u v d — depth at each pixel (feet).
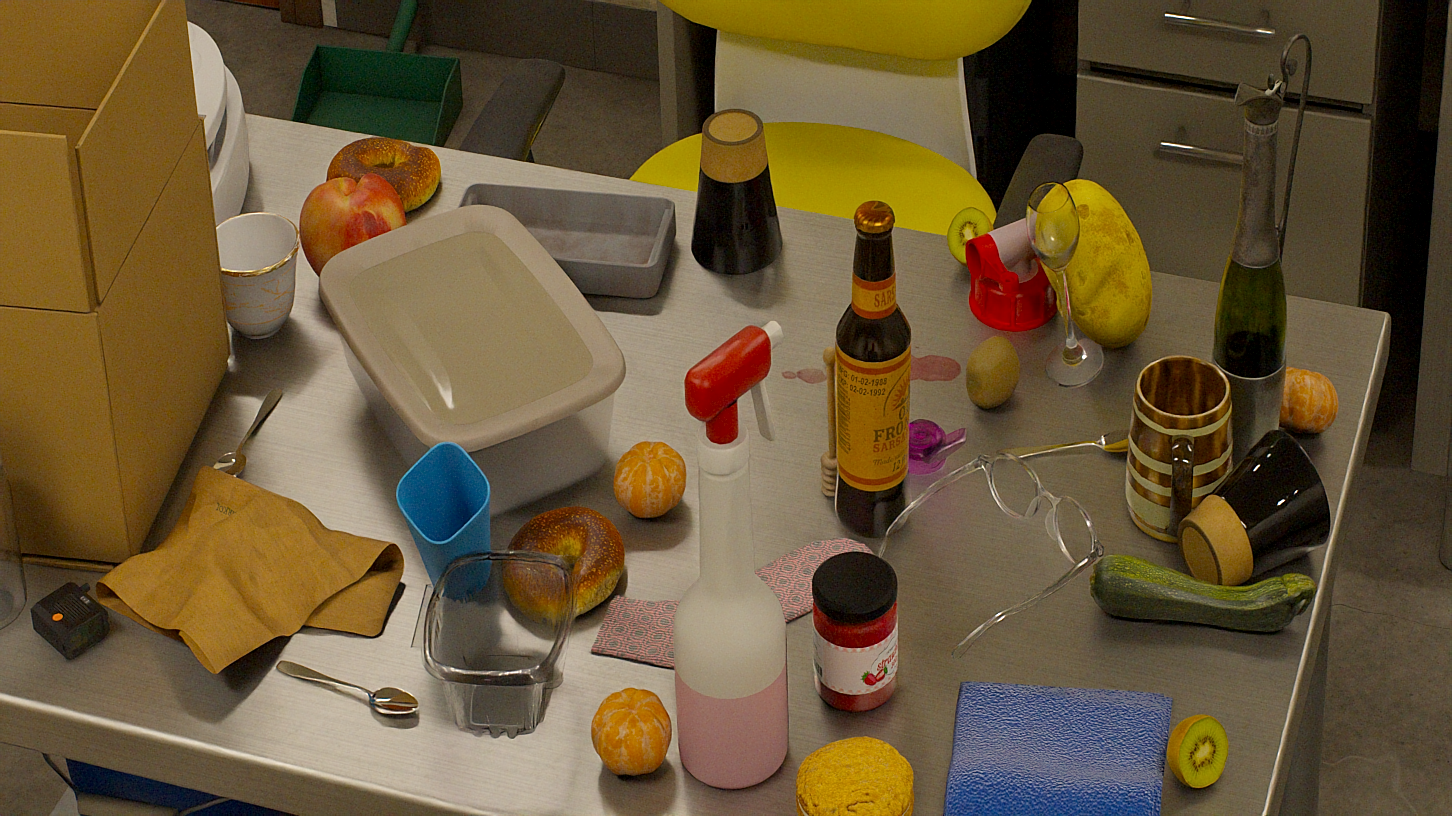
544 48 16.540
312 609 8.162
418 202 9.613
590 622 8.147
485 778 7.724
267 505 8.303
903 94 12.116
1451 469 12.779
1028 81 14.834
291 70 16.624
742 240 9.261
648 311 9.178
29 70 8.732
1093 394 8.790
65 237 7.916
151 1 8.556
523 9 16.478
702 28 14.387
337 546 8.341
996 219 10.742
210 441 8.795
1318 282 13.395
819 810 7.452
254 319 9.067
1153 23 13.127
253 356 9.091
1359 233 13.229
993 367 8.664
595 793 7.668
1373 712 12.568
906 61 12.027
